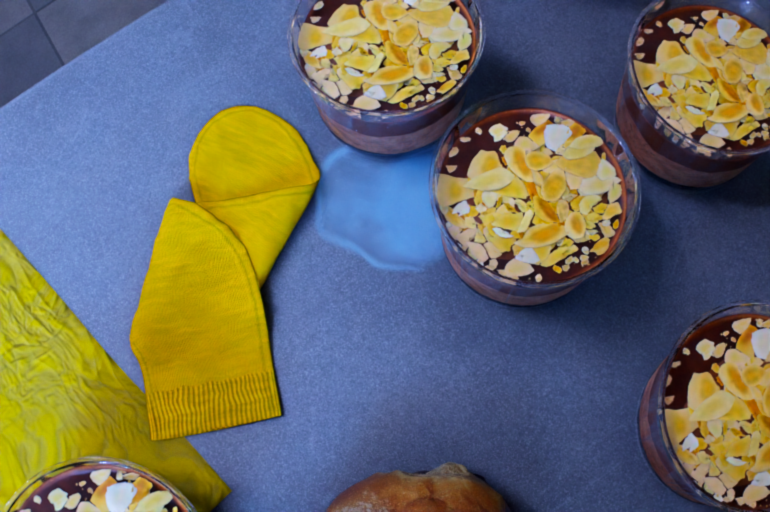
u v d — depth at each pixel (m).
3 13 1.544
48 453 0.393
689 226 0.422
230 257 0.413
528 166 0.367
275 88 0.450
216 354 0.405
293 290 0.416
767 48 0.389
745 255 0.417
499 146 0.375
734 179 0.429
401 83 0.384
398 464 0.390
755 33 0.388
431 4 0.393
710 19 0.395
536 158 0.368
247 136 0.439
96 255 0.424
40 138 0.445
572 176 0.367
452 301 0.413
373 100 0.381
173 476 0.389
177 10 0.467
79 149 0.442
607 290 0.413
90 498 0.321
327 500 0.386
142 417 0.397
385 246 0.421
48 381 0.404
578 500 0.383
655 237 0.421
